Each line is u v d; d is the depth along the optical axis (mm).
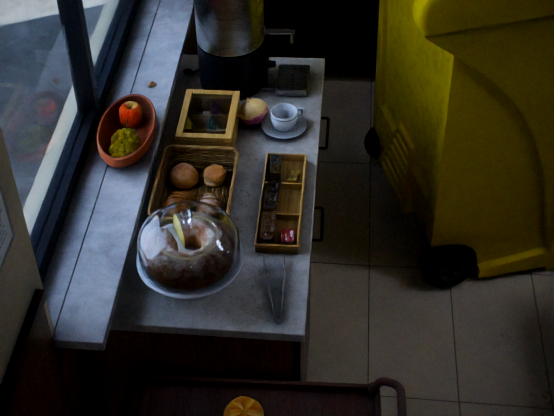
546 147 3257
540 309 3555
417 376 3357
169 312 2508
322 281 3708
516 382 3320
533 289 3630
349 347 3465
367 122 4423
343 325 3542
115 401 2738
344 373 3381
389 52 3709
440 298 3616
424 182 3526
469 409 3249
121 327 2498
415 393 3305
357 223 3935
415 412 3249
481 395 3287
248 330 2451
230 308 2508
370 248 3826
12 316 2042
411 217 3946
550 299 3588
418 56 3359
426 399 3287
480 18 2829
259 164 2931
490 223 3492
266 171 2866
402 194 3684
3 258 1937
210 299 2535
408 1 3368
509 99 3107
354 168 4191
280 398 2461
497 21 2848
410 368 3384
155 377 2502
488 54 2945
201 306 2518
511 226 3524
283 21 4480
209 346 2515
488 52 2939
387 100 3851
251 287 2559
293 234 2665
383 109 3878
